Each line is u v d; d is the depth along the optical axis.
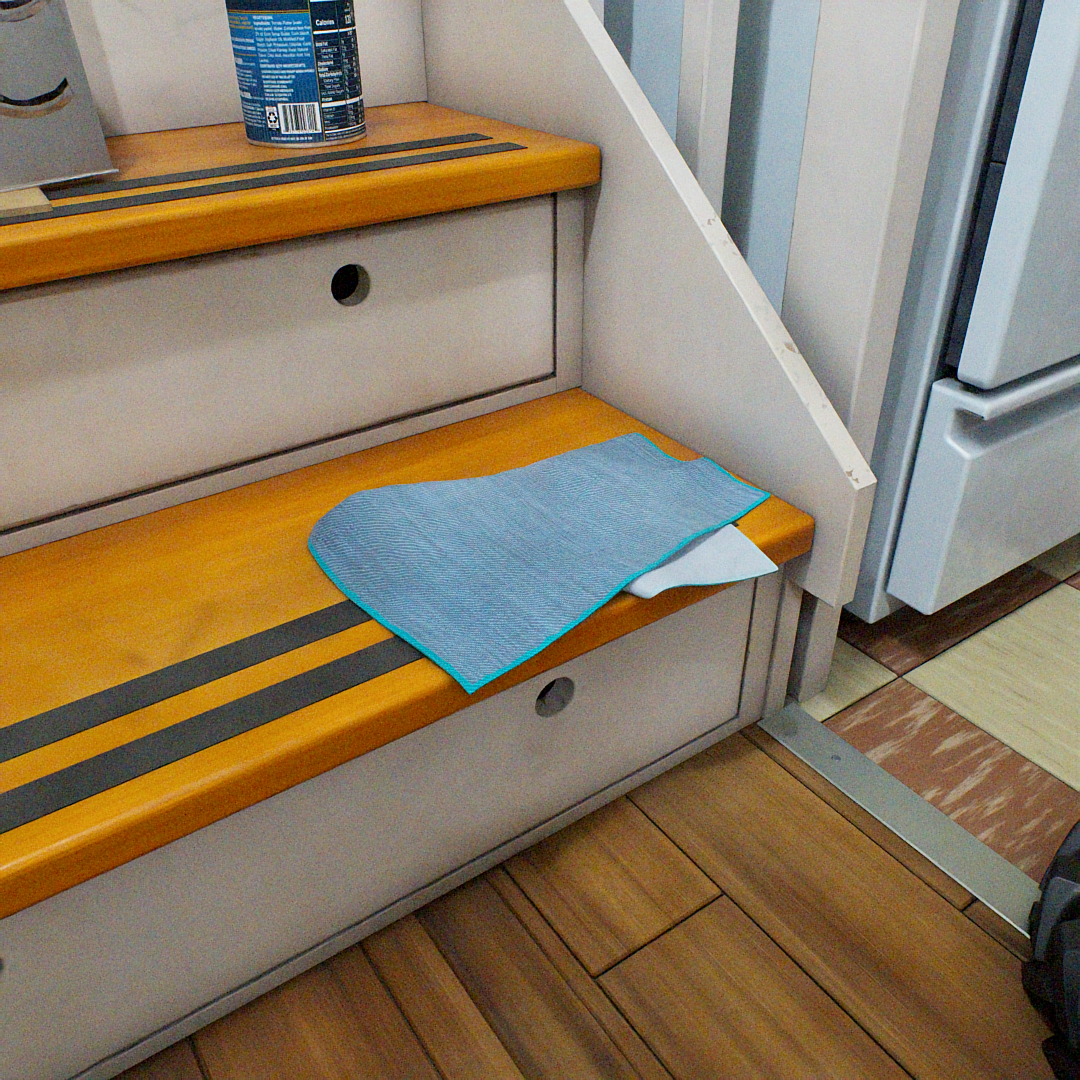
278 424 0.653
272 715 0.467
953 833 0.639
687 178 0.640
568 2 0.666
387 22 0.806
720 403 0.663
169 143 0.703
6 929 0.429
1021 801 0.664
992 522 0.725
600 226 0.711
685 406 0.695
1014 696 0.754
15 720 0.468
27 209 0.528
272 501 0.643
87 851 0.411
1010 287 0.601
